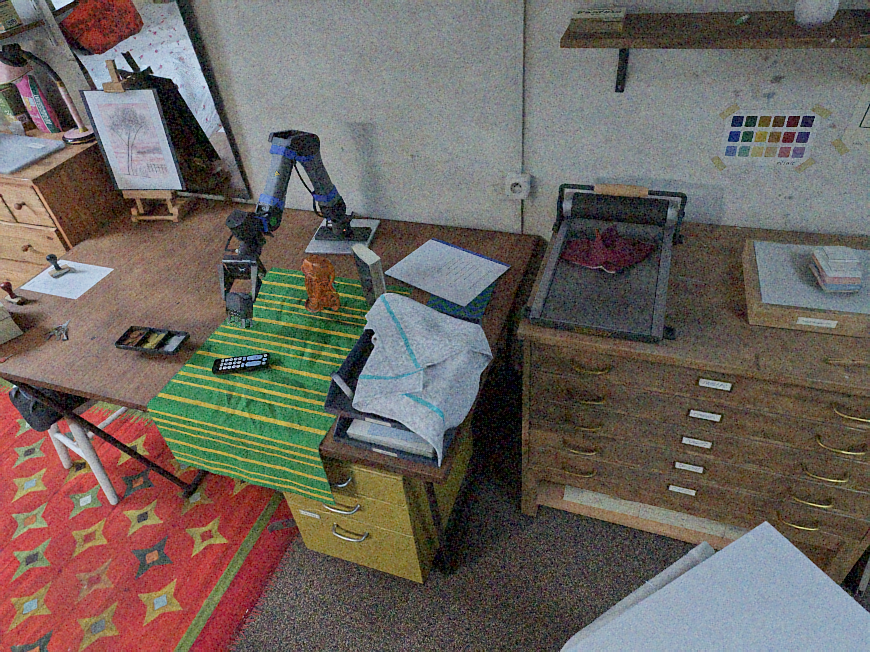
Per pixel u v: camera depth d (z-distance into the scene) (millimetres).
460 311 1711
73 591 1971
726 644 883
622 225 1740
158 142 2129
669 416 1519
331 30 1777
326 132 2009
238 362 1602
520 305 2197
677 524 1849
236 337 1714
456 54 1699
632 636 900
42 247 2247
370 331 1476
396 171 2015
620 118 1662
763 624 899
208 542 2057
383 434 1369
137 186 2235
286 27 1818
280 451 1451
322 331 1701
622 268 1586
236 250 1710
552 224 1946
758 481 1562
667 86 1572
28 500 2259
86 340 1764
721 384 1396
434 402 1248
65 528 2153
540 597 1822
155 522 2135
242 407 1504
